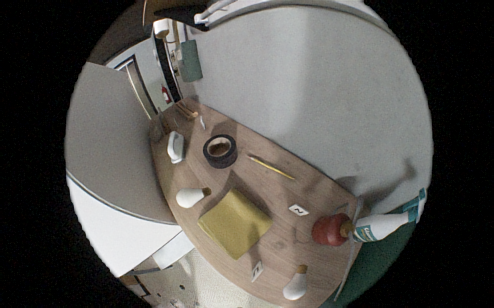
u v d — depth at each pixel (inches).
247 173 12.67
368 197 6.97
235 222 8.72
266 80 10.20
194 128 19.04
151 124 22.99
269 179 12.02
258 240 7.71
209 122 19.88
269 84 10.31
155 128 16.04
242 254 6.48
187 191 9.18
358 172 7.57
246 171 12.85
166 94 62.94
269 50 7.35
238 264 5.97
